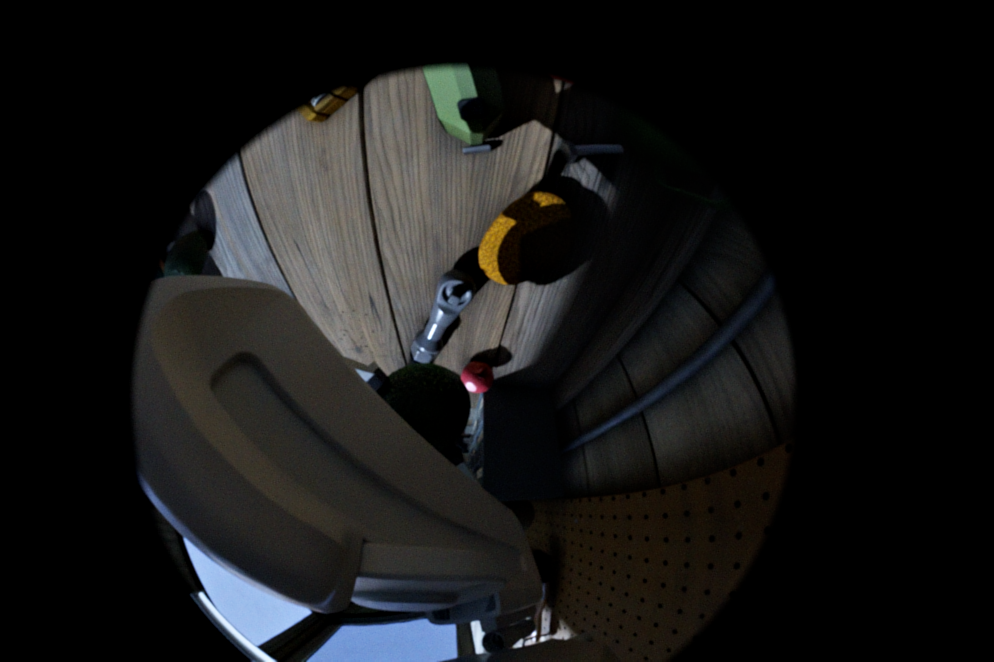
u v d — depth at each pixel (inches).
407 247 5.74
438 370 4.97
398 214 4.50
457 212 4.56
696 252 2.25
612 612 3.44
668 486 3.92
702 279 2.50
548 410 13.43
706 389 3.21
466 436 26.38
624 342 6.98
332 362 2.10
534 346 10.43
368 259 6.01
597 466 9.53
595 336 8.77
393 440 2.39
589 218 3.92
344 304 7.95
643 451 6.25
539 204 3.36
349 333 9.82
